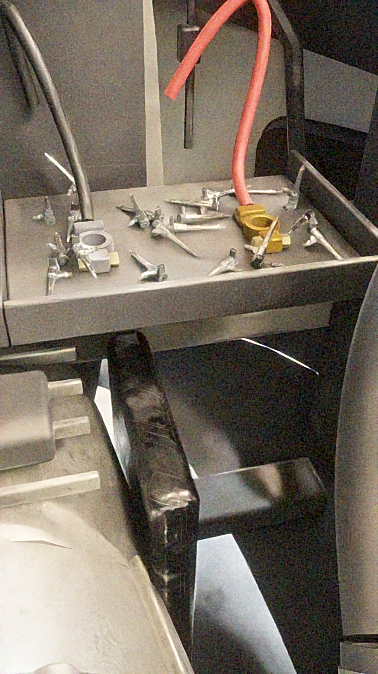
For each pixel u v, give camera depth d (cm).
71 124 55.4
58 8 49.5
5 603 33.2
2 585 34.1
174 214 54.6
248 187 59.3
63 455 45.0
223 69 92.0
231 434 98.3
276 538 83.7
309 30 70.3
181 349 113.9
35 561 36.6
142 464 45.2
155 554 45.2
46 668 29.9
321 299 45.1
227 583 101.7
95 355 67.8
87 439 48.9
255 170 95.7
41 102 53.6
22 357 50.4
